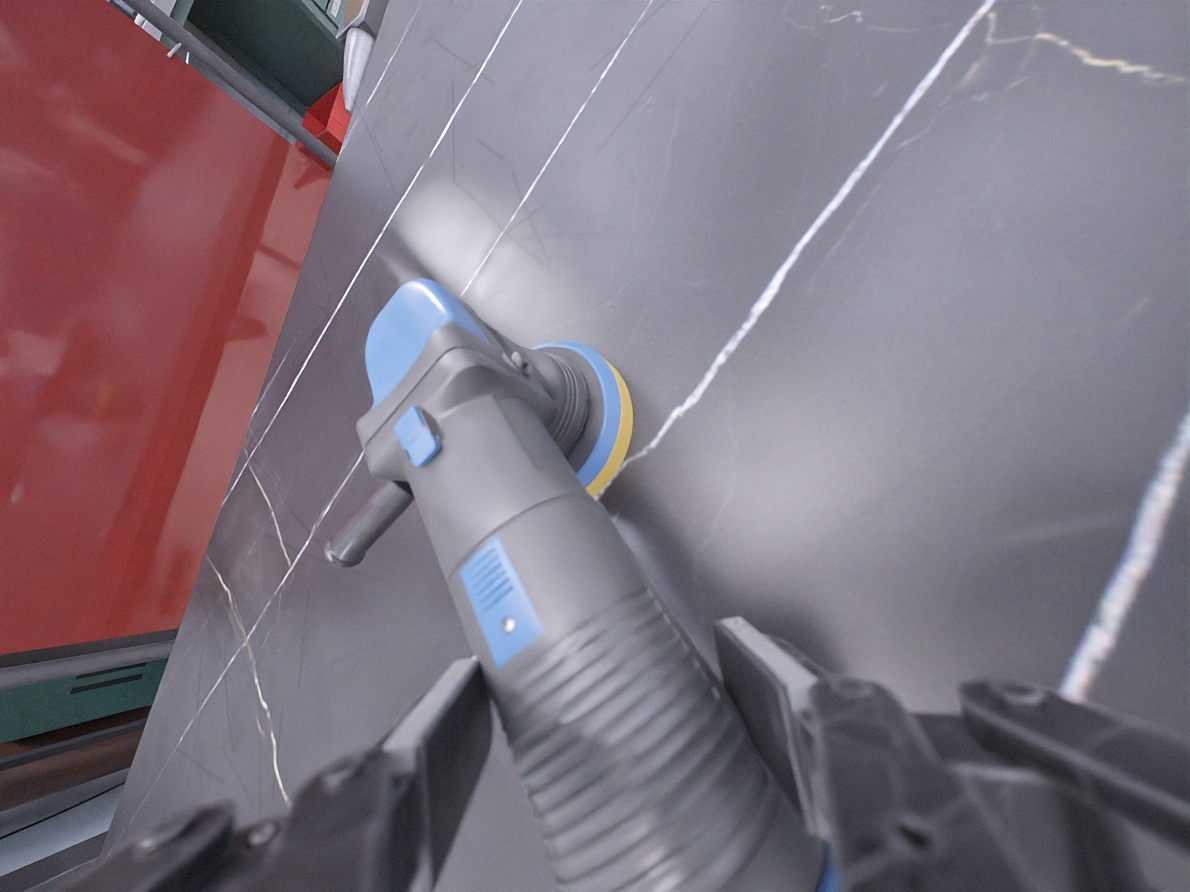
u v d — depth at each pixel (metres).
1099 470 0.123
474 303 0.303
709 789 0.068
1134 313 0.127
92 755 1.050
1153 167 0.133
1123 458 0.121
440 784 0.066
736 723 0.081
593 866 0.068
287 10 1.700
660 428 0.201
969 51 0.169
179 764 0.364
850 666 0.142
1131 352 0.126
